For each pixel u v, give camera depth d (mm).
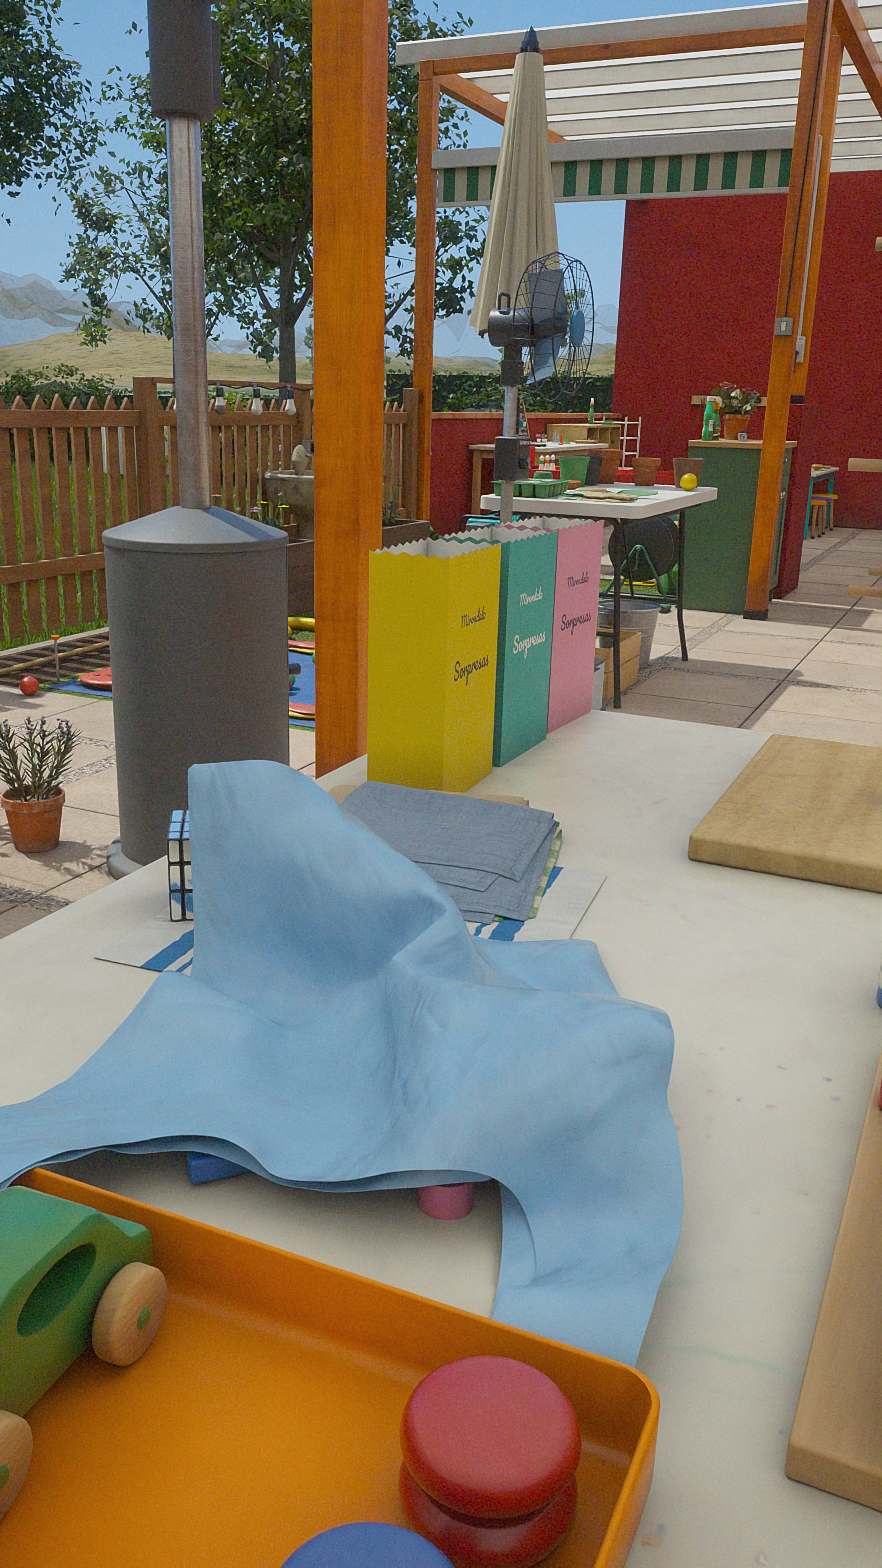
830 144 6723
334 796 979
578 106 8760
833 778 1065
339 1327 435
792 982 733
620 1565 347
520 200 4976
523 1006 554
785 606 6980
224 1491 379
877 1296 452
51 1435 398
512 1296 432
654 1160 502
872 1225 491
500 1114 497
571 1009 543
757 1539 371
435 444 8633
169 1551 359
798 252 5951
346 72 2105
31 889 2749
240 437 6466
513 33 7295
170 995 625
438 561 972
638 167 7200
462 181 7658
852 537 10914
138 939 764
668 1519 377
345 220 2176
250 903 689
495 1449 351
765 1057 647
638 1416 389
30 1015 671
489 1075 514
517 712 1165
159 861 896
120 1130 526
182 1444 396
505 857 876
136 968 729
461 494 9165
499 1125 495
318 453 2321
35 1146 497
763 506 6336
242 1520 369
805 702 4700
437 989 583
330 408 2286
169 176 2476
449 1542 350
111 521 5654
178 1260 460
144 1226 446
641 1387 385
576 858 924
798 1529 375
